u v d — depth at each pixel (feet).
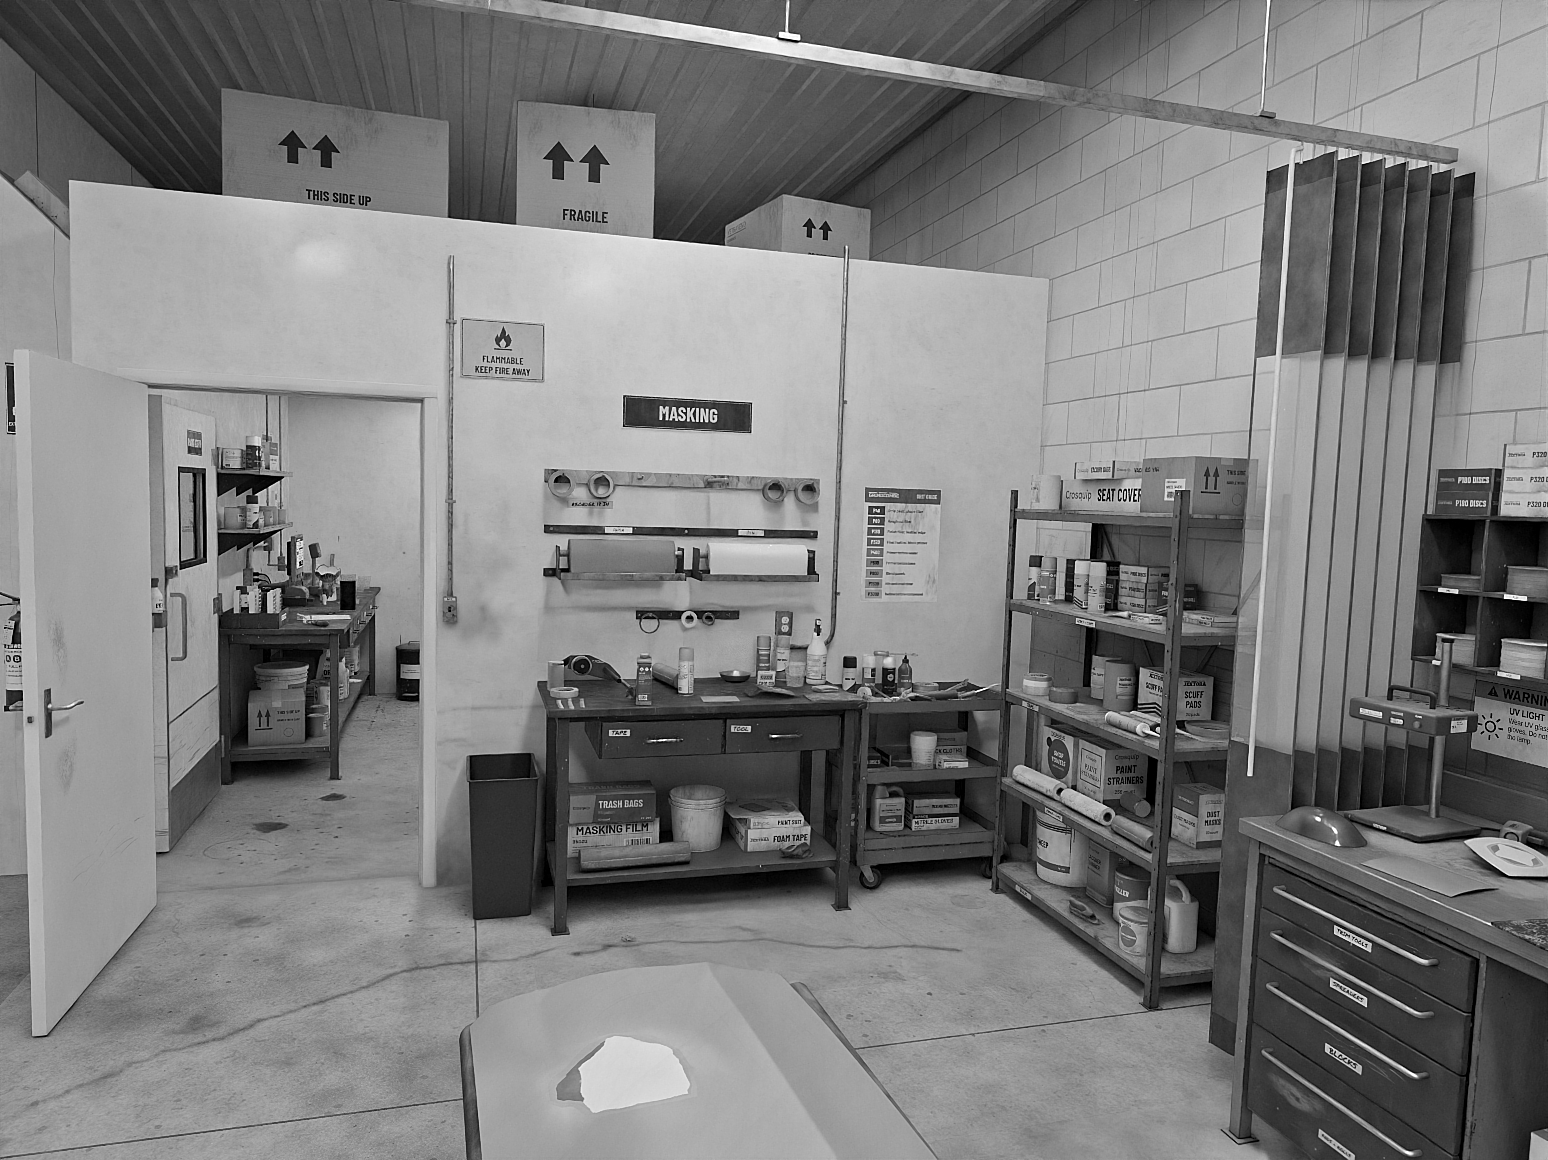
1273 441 9.554
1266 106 12.318
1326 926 8.489
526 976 12.264
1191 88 13.595
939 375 16.495
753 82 20.525
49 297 14.432
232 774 20.377
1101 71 15.527
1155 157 14.296
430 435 14.393
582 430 15.011
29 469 10.135
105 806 12.110
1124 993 12.299
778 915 14.291
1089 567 13.695
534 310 14.683
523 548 14.920
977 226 19.261
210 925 13.407
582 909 14.290
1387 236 9.495
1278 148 12.131
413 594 28.905
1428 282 9.682
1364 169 9.414
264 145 14.375
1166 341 14.047
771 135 23.588
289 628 19.770
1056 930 14.073
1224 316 12.976
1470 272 9.802
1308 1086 8.491
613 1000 6.300
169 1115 9.366
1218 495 11.928
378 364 14.171
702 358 15.411
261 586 21.360
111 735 12.275
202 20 18.453
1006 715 15.298
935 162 21.005
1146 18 14.506
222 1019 11.069
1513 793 9.293
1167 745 11.675
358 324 14.058
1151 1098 10.118
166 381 13.443
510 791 13.739
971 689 16.745
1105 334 15.386
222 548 19.835
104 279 13.184
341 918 13.748
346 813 18.166
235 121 14.230
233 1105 9.546
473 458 14.623
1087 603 13.733
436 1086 9.950
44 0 17.866
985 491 16.894
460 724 14.884
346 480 28.170
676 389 15.342
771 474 15.860
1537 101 9.199
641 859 14.006
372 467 28.326
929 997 12.050
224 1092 9.746
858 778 14.995
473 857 13.714
